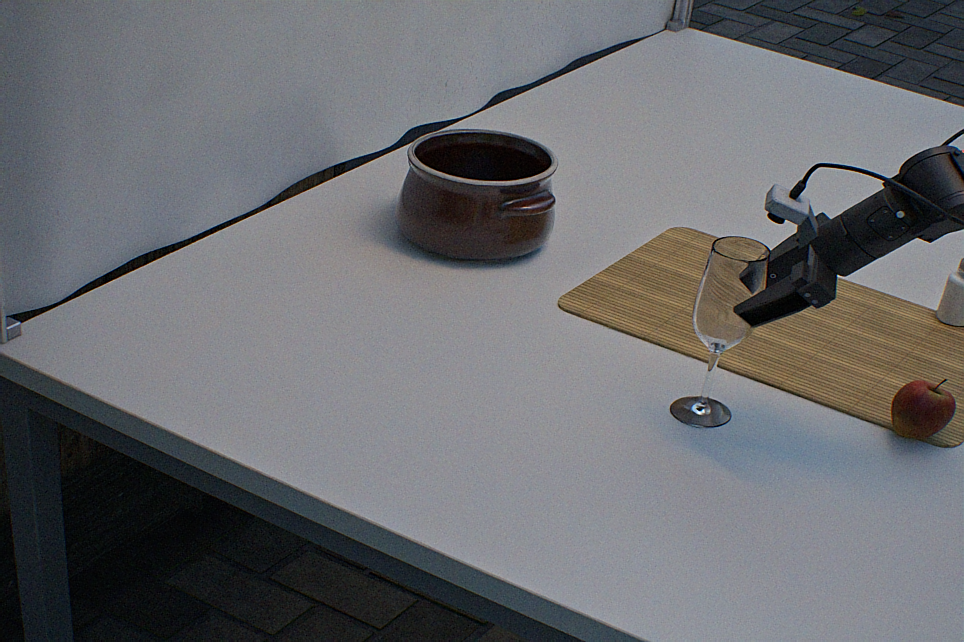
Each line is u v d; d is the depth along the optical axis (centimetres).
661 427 162.5
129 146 174.3
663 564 143.5
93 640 232.5
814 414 166.7
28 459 172.7
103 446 223.9
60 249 170.6
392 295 181.0
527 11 229.6
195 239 220.5
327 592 246.7
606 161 216.4
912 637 136.9
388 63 206.3
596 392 167.2
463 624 243.1
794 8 504.8
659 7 258.9
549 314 180.1
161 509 236.6
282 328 173.1
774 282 158.3
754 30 483.7
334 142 206.5
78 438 218.5
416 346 172.1
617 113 231.0
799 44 476.0
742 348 176.4
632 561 143.6
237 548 254.3
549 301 182.6
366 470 152.3
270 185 197.4
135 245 182.8
